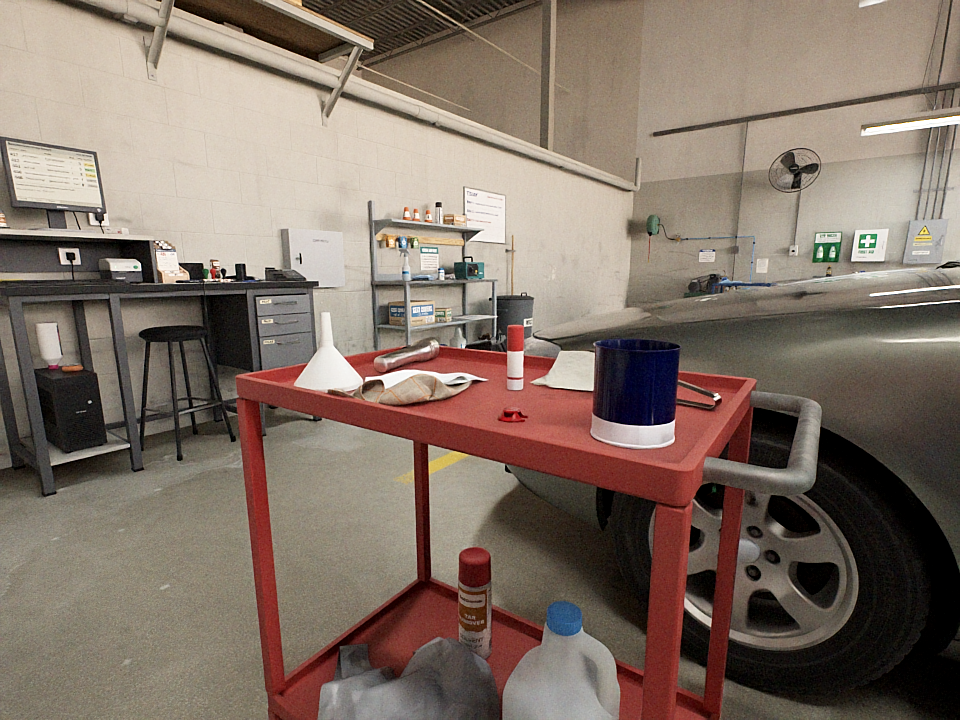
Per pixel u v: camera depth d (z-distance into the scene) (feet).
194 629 4.581
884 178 22.324
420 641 3.337
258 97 11.037
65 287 7.124
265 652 2.778
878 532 3.226
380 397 2.133
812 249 24.307
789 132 24.120
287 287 10.003
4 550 5.893
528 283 20.901
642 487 1.366
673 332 4.043
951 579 3.587
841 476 3.312
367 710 2.561
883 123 18.821
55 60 8.290
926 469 2.955
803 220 24.341
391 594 5.069
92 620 4.703
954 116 17.585
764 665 3.787
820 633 3.574
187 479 7.897
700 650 4.057
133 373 9.717
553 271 22.485
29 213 8.248
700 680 3.994
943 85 20.619
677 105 26.857
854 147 22.771
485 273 18.433
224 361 10.545
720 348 3.680
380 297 14.516
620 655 4.256
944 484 2.918
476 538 6.127
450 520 6.572
